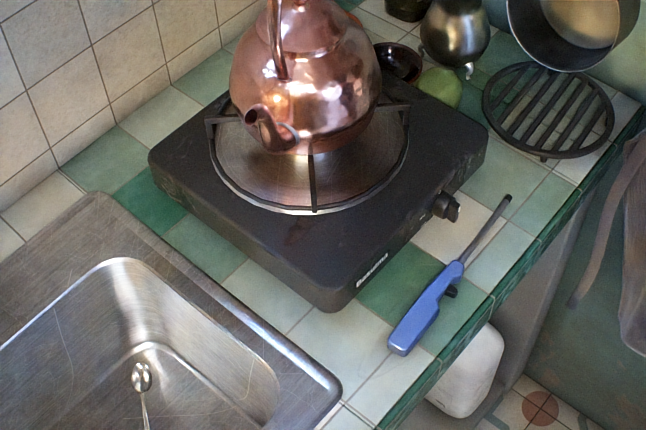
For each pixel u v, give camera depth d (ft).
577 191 3.029
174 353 3.263
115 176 3.155
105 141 3.281
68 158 3.206
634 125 3.283
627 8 2.274
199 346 2.990
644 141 2.267
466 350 4.681
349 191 2.772
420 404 5.305
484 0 3.632
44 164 3.111
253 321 2.700
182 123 3.328
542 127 3.248
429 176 2.814
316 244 2.645
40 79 2.858
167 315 3.044
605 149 3.162
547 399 5.459
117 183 3.131
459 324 2.679
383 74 3.159
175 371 3.214
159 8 3.162
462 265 2.761
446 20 3.223
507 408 5.426
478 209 2.987
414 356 2.610
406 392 2.535
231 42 3.653
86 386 3.157
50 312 2.781
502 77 3.393
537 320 4.650
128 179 3.142
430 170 2.832
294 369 2.587
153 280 2.905
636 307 2.838
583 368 5.008
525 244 2.878
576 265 4.404
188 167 2.880
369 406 2.503
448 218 2.843
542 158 3.103
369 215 2.714
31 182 3.103
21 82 2.791
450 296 2.725
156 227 2.985
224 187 2.814
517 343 4.919
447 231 2.927
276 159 2.884
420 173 2.824
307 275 2.571
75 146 3.203
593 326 4.647
